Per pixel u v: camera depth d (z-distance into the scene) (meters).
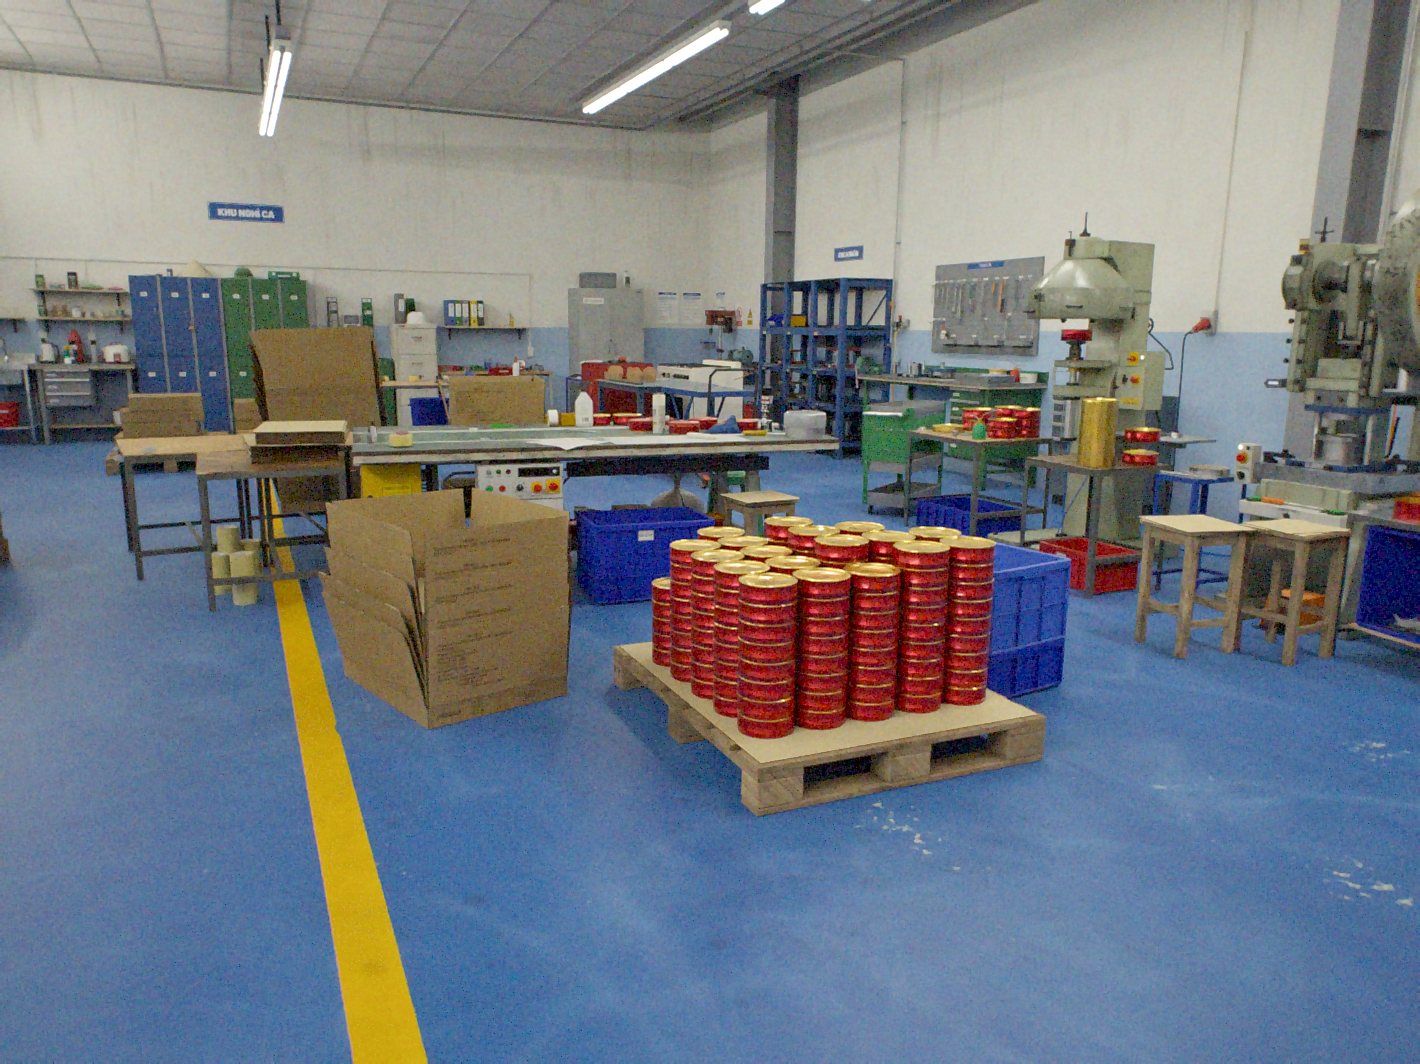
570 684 3.912
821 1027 2.012
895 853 2.675
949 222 9.684
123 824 2.808
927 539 3.372
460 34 9.624
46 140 11.240
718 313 13.673
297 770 3.147
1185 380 7.424
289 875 2.551
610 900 2.446
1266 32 6.690
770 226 12.214
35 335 11.515
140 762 3.201
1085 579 5.218
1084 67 8.074
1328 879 2.579
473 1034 1.986
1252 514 4.913
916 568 3.150
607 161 13.693
